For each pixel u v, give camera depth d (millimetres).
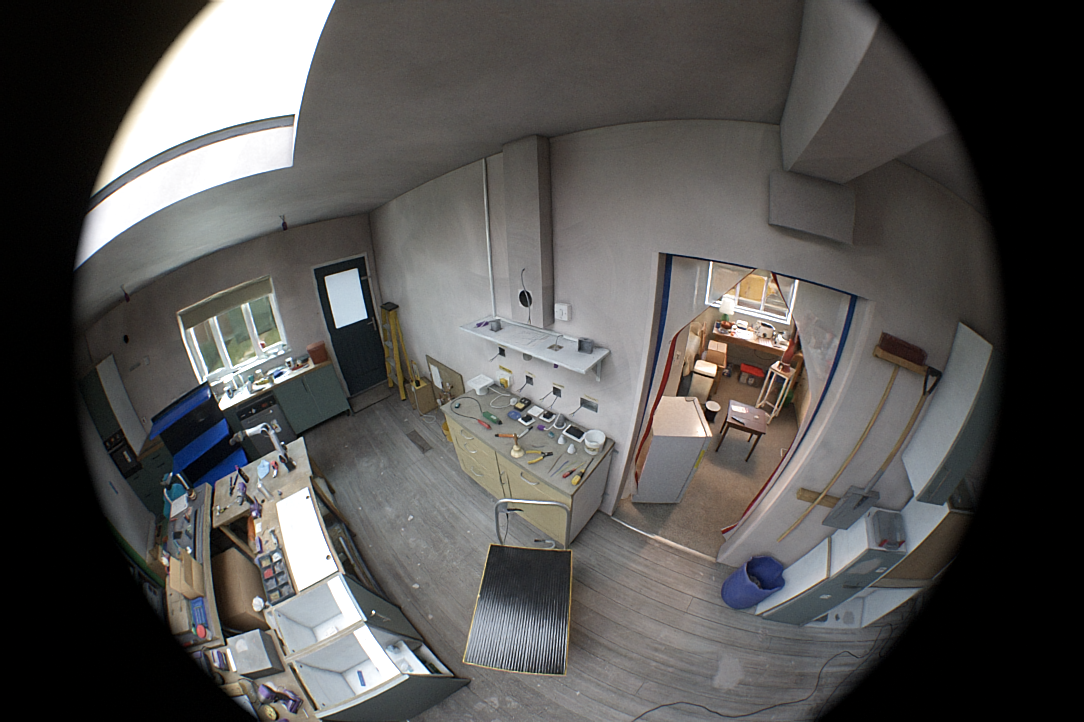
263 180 705
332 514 1412
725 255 887
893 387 428
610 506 1845
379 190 1888
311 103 382
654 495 1914
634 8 228
